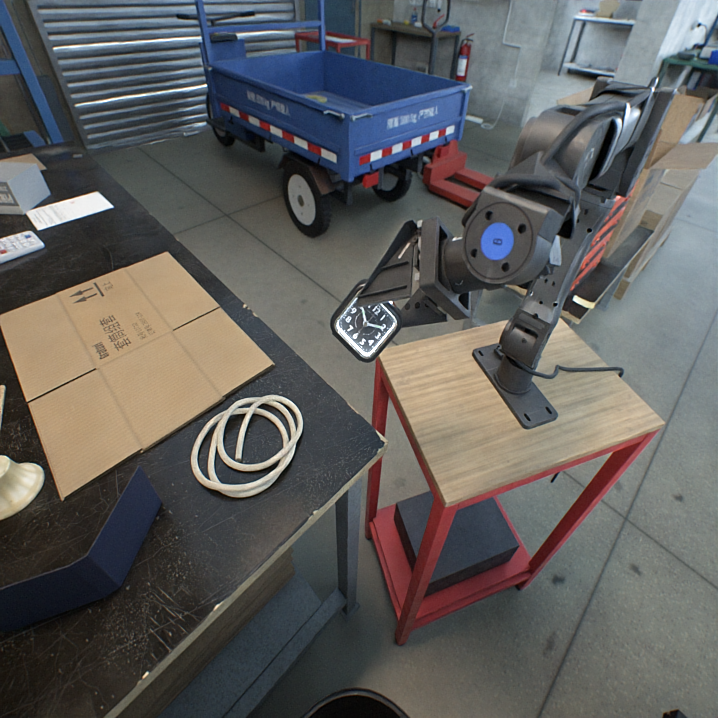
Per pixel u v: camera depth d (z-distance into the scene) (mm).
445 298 401
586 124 314
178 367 730
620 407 707
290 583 1069
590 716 1019
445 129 2480
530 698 1040
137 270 950
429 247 388
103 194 1260
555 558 1292
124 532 478
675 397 1808
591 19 6722
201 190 3241
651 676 1081
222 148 3975
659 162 1573
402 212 3076
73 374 709
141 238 1072
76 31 3267
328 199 2466
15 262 970
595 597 1214
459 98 2438
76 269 957
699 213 3250
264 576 1017
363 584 1218
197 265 987
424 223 399
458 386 729
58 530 525
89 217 1147
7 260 970
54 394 676
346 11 5078
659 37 3654
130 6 3444
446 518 609
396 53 5783
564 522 950
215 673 929
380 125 2054
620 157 489
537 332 607
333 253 2606
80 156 1482
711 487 1492
